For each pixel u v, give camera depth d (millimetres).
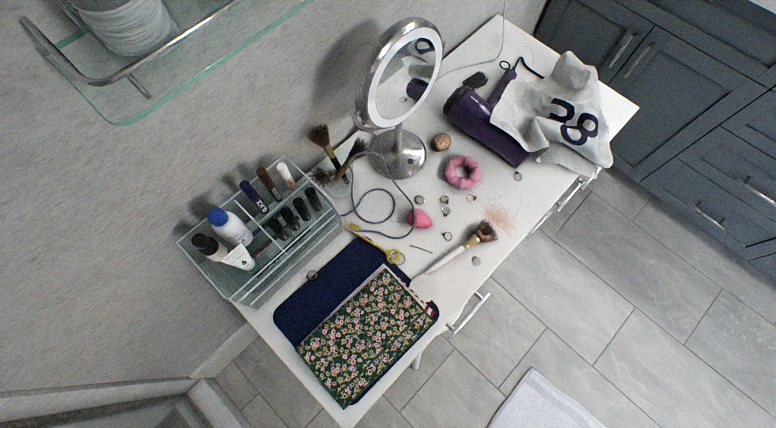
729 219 1445
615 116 965
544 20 1409
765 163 1213
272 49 592
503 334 1500
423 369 1453
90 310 692
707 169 1360
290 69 651
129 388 979
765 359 1477
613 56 1317
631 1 1161
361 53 769
